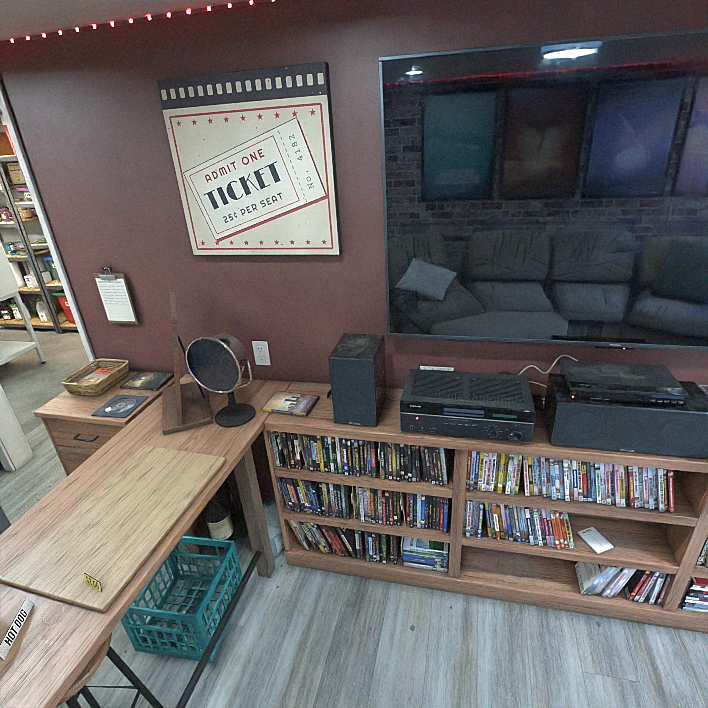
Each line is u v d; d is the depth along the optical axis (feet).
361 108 4.640
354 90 4.580
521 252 4.691
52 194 5.960
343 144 4.838
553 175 4.307
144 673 5.370
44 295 15.219
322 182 4.946
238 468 5.605
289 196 5.101
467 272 4.916
